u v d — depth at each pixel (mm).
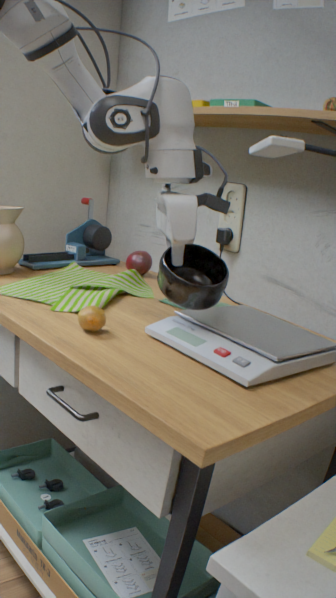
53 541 1072
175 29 1087
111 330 832
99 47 1265
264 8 830
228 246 1126
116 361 701
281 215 982
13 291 1027
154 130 667
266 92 918
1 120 1218
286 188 952
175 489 631
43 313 897
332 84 767
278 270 1023
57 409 806
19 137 1269
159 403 585
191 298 739
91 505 1193
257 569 482
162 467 593
